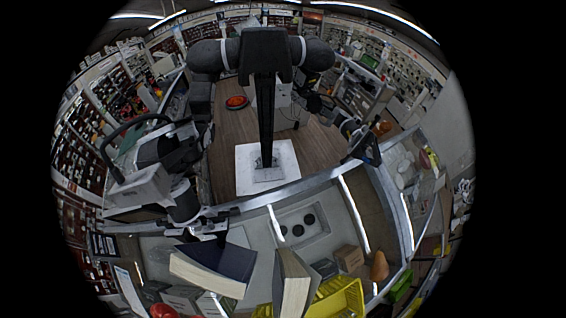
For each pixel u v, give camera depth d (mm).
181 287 342
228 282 94
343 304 137
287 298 82
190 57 182
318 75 308
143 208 303
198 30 2057
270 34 160
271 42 178
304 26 2450
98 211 459
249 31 149
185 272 95
